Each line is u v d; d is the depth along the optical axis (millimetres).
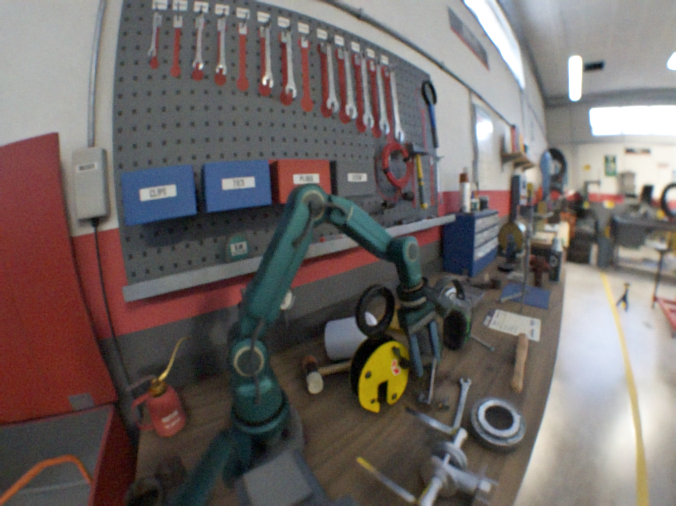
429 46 1108
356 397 507
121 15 337
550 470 733
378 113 860
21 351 242
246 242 545
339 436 409
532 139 3394
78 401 340
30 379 256
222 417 450
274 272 327
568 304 2181
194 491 124
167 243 494
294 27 620
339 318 843
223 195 433
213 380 567
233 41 523
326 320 809
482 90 1621
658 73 1767
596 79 3292
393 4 915
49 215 279
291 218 331
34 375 263
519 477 244
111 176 418
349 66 758
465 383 479
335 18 738
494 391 437
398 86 919
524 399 386
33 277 264
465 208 1191
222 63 484
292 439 359
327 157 743
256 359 323
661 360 801
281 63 614
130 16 352
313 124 701
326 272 826
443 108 1218
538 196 3731
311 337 774
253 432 318
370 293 427
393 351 451
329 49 663
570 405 1024
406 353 469
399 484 300
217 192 425
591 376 1135
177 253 511
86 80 339
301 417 460
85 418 342
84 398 351
